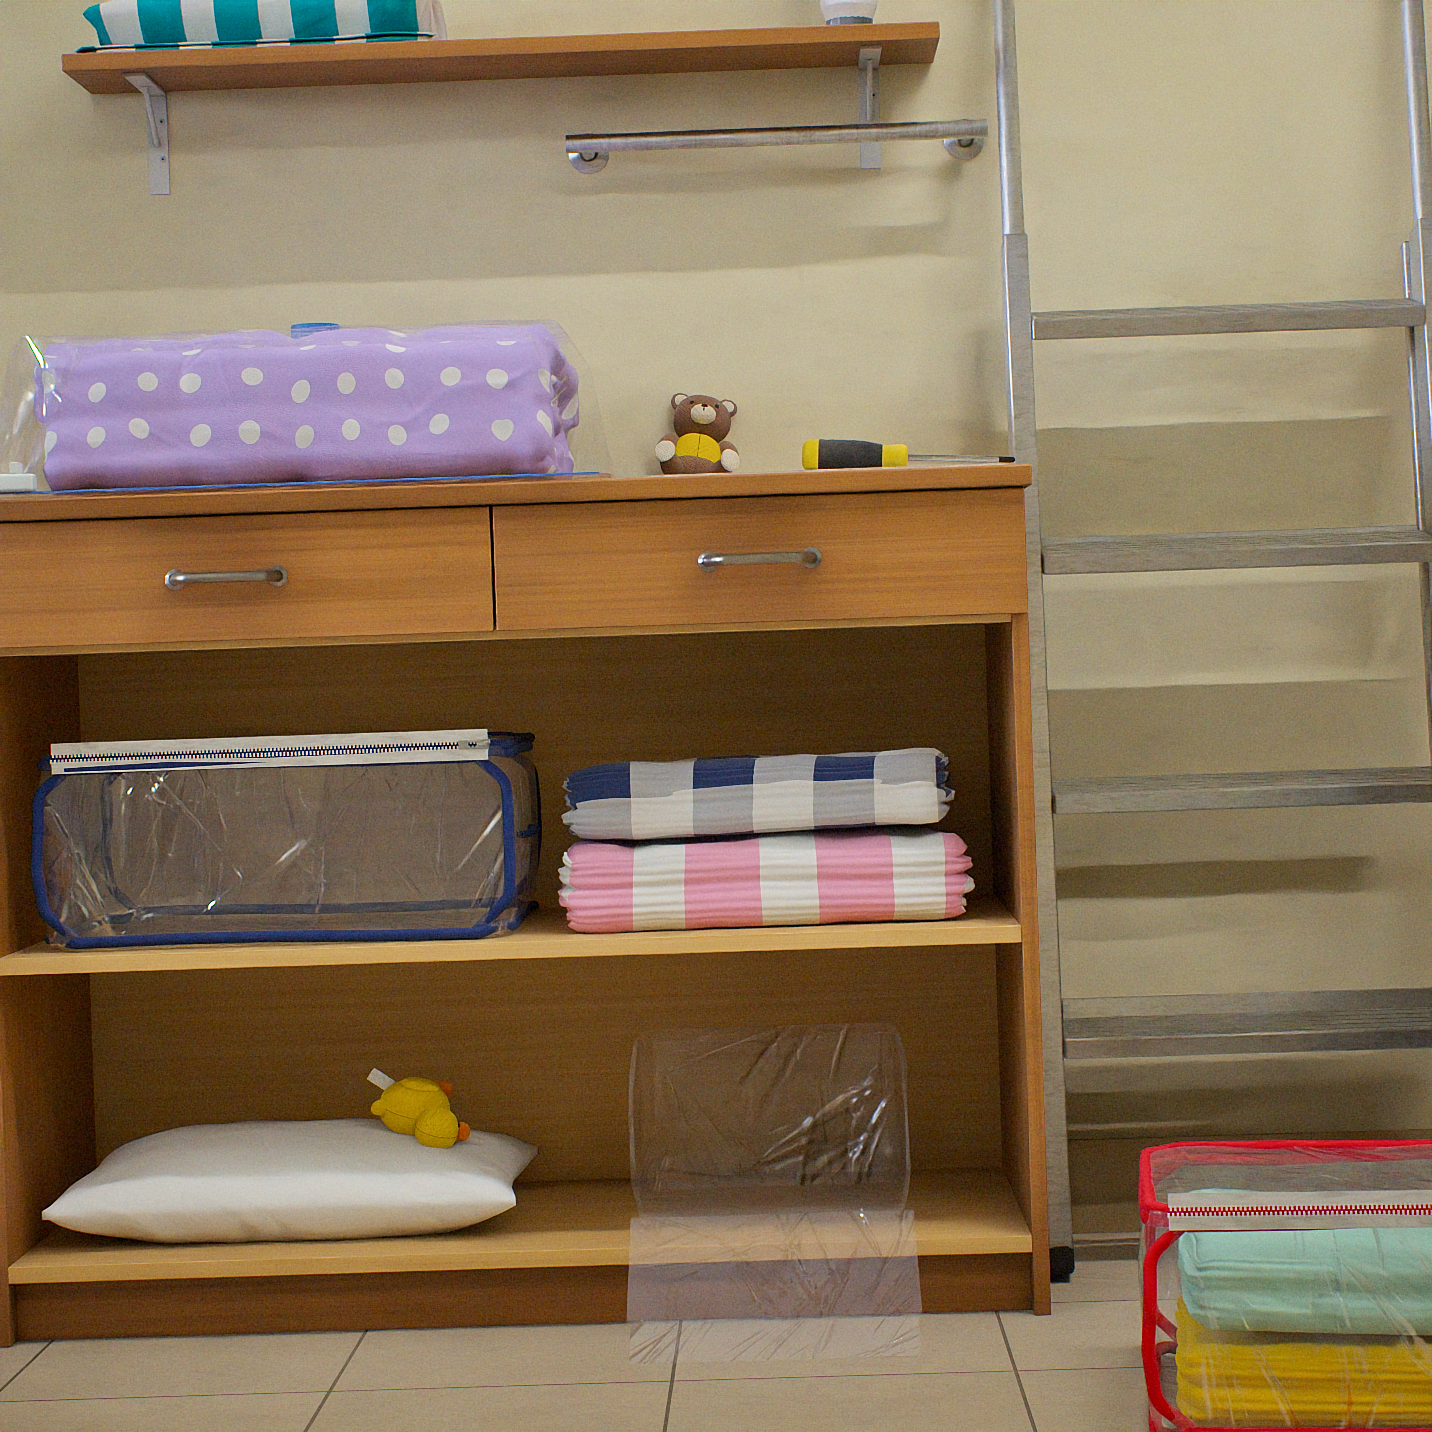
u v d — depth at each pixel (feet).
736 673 11.919
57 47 11.982
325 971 11.969
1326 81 11.896
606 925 10.737
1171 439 11.932
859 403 11.951
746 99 11.937
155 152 11.969
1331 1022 11.193
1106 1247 11.683
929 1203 11.206
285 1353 10.371
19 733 11.014
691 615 10.468
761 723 11.921
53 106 11.986
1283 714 11.943
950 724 11.908
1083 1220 11.969
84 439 10.559
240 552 10.492
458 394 10.515
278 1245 10.832
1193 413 11.928
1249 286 11.916
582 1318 10.676
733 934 10.566
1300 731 11.943
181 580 10.379
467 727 11.942
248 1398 9.757
